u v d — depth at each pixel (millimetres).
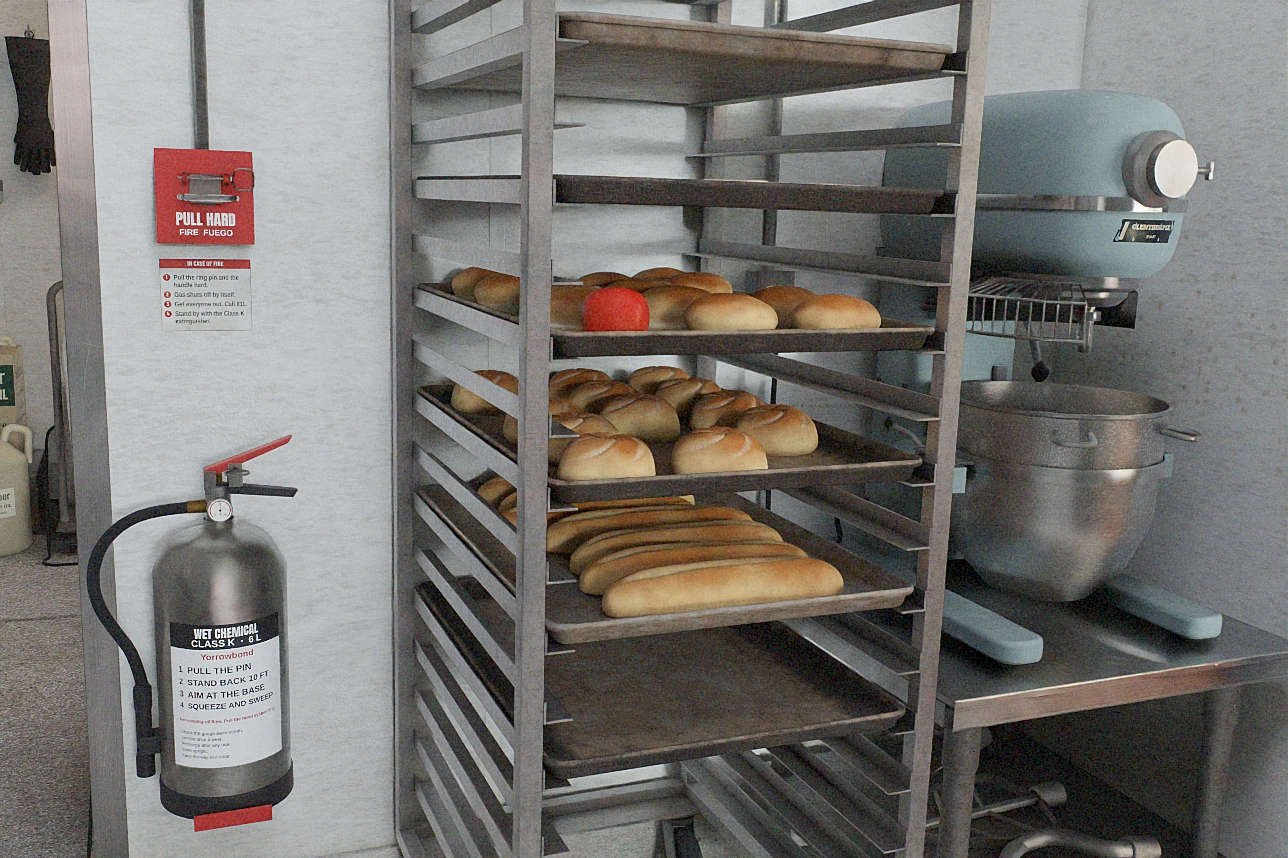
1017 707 1591
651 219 1959
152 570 1656
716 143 1906
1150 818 2016
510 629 1773
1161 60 2052
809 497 1661
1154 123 1617
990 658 1659
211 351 1742
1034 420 1674
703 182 1246
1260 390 1899
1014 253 1695
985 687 1598
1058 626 1842
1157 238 1641
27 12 4283
